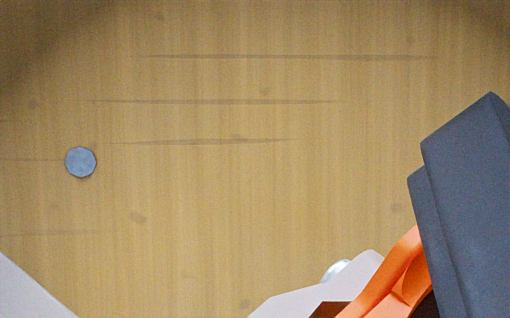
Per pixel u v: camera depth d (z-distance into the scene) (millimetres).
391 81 336
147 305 344
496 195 55
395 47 334
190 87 334
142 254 341
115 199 338
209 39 332
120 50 331
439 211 58
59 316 86
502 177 56
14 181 336
